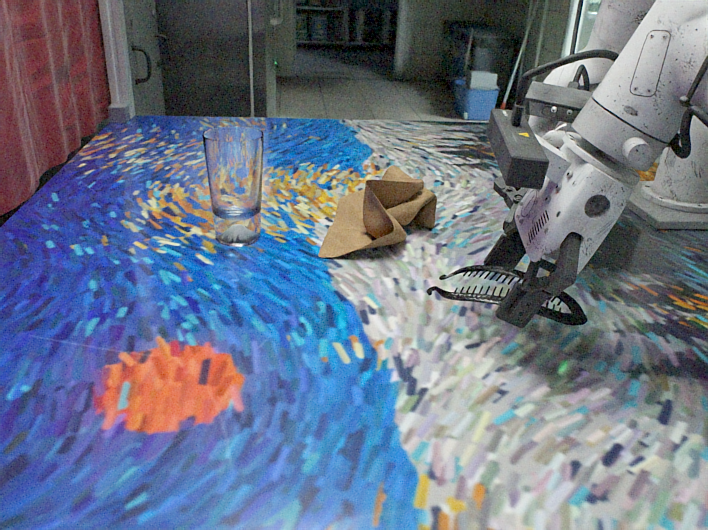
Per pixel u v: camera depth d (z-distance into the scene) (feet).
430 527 1.353
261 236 2.711
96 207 2.926
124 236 2.646
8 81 2.776
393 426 1.643
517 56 18.740
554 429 1.660
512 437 1.625
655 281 2.490
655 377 1.895
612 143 1.624
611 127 1.615
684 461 1.570
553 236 1.723
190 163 3.598
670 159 3.125
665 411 1.749
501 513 1.396
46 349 1.881
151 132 4.172
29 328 1.979
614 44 2.326
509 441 1.610
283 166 3.625
